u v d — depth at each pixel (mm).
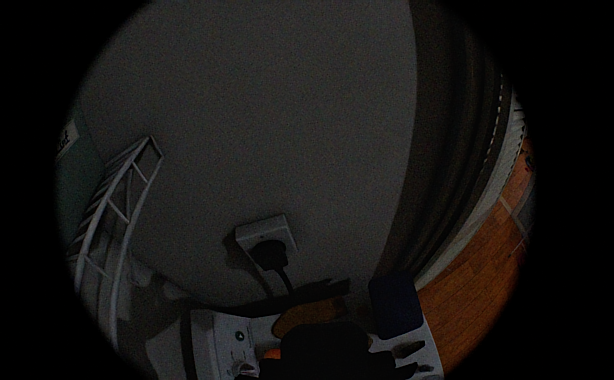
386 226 523
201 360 298
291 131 274
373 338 413
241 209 353
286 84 226
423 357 303
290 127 269
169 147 241
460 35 153
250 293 644
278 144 283
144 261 406
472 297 899
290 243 398
